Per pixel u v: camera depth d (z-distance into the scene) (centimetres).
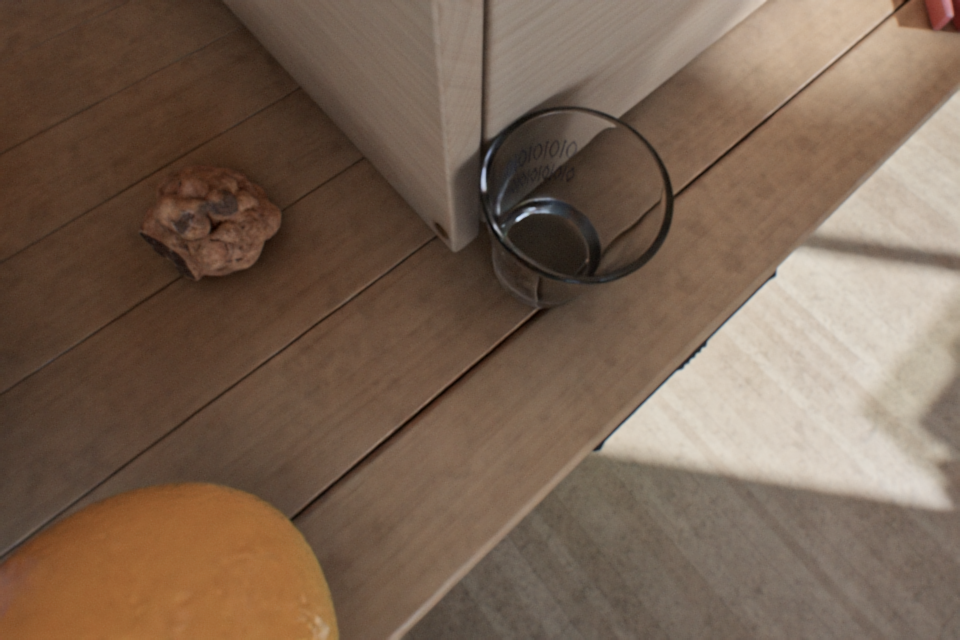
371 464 18.0
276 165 22.7
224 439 18.2
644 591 92.3
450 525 17.3
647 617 90.8
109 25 25.6
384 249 21.2
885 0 27.6
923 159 130.3
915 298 115.5
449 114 13.6
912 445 103.2
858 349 110.6
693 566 94.0
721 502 98.3
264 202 20.3
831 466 101.3
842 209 124.0
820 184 22.9
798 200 22.6
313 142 23.2
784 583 93.3
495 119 15.5
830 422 104.5
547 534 95.5
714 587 92.8
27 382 18.8
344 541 17.1
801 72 25.5
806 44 26.2
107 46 25.1
